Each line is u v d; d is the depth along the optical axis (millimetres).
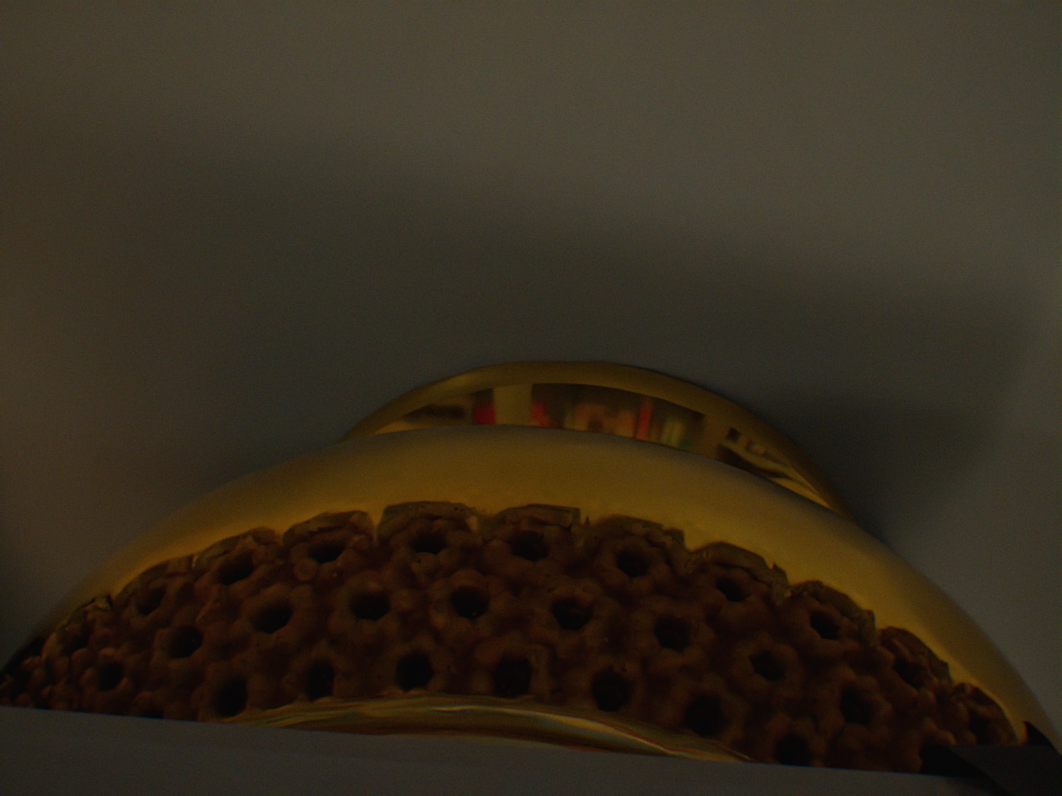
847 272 188
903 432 194
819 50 180
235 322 195
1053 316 188
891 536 199
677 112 183
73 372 199
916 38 179
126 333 197
